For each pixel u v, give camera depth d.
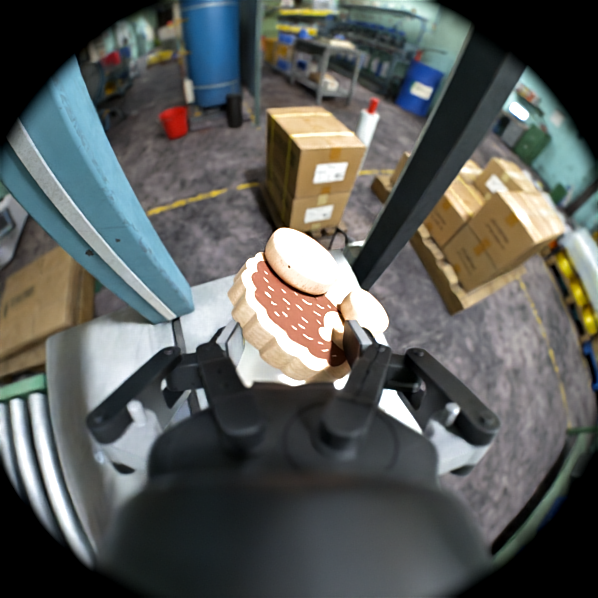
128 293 0.246
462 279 1.143
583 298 1.236
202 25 0.874
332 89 2.129
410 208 0.299
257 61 1.229
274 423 0.062
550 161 2.696
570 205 2.535
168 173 1.478
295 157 0.830
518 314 1.300
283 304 0.144
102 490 0.222
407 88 2.346
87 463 0.236
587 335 1.206
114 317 0.343
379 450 0.051
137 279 0.227
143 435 0.058
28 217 1.244
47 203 0.100
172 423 0.293
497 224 0.813
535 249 0.884
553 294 1.481
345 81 2.993
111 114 1.847
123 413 0.058
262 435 0.052
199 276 1.160
